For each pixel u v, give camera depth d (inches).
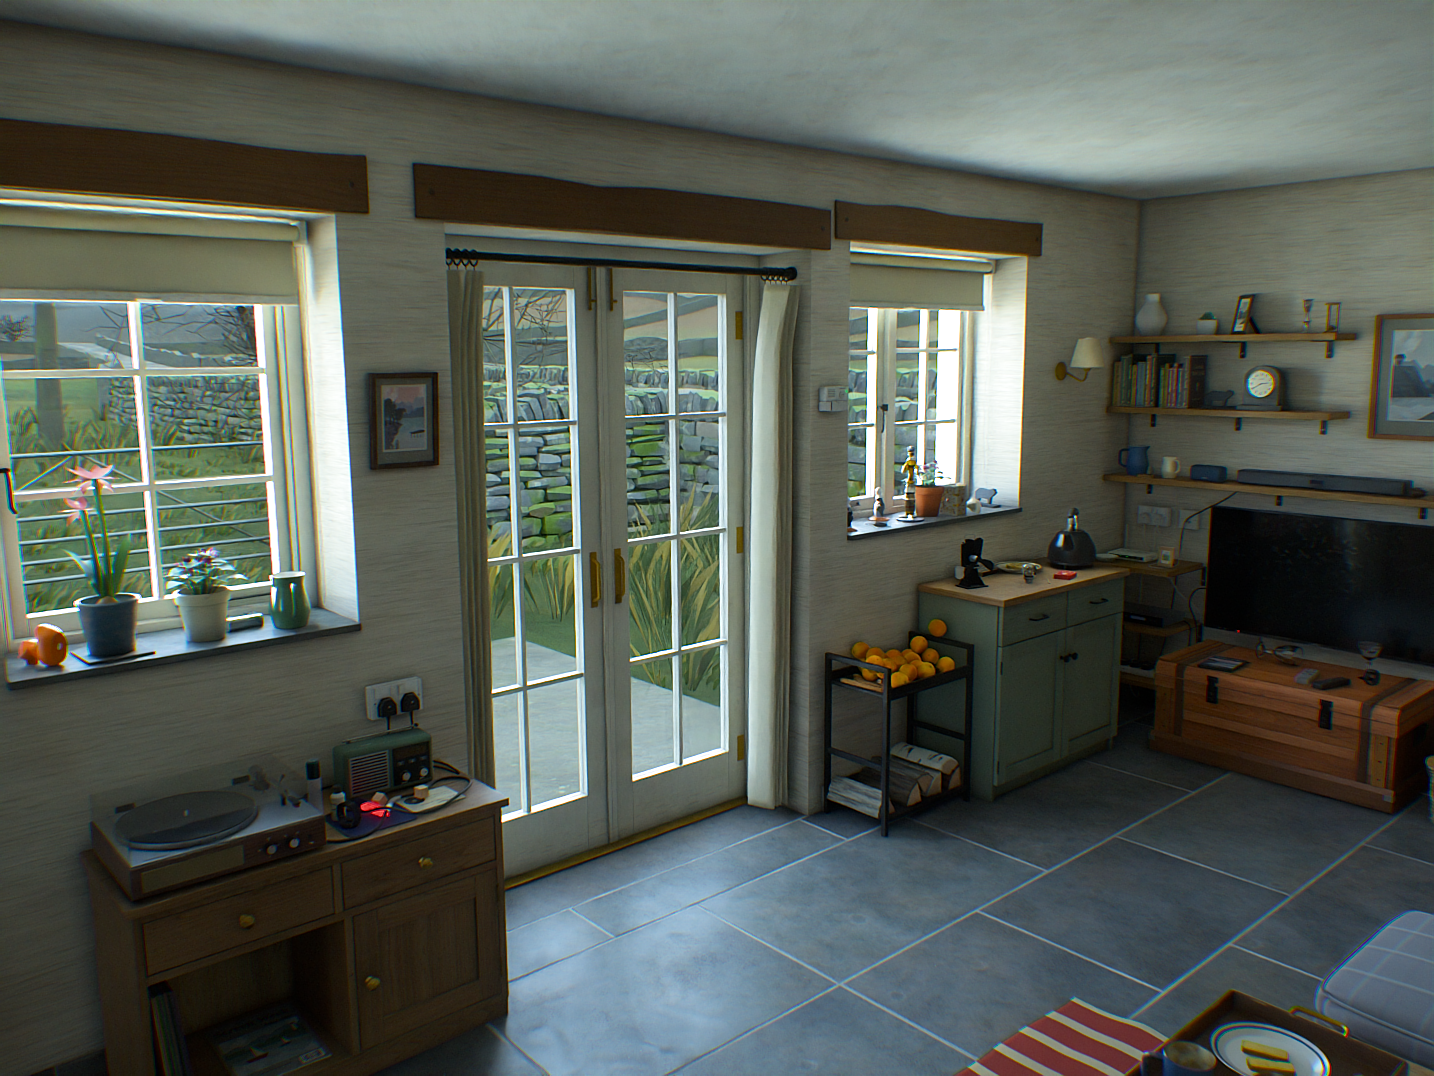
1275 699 176.40
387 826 106.42
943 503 183.40
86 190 96.16
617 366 148.83
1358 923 134.31
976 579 175.01
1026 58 106.56
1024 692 172.78
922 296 182.12
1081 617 180.62
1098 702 187.82
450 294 122.30
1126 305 209.23
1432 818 162.17
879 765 158.44
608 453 148.89
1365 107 129.52
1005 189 181.18
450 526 123.06
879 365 182.79
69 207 104.47
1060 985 121.71
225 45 99.87
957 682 173.57
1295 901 139.78
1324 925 133.91
